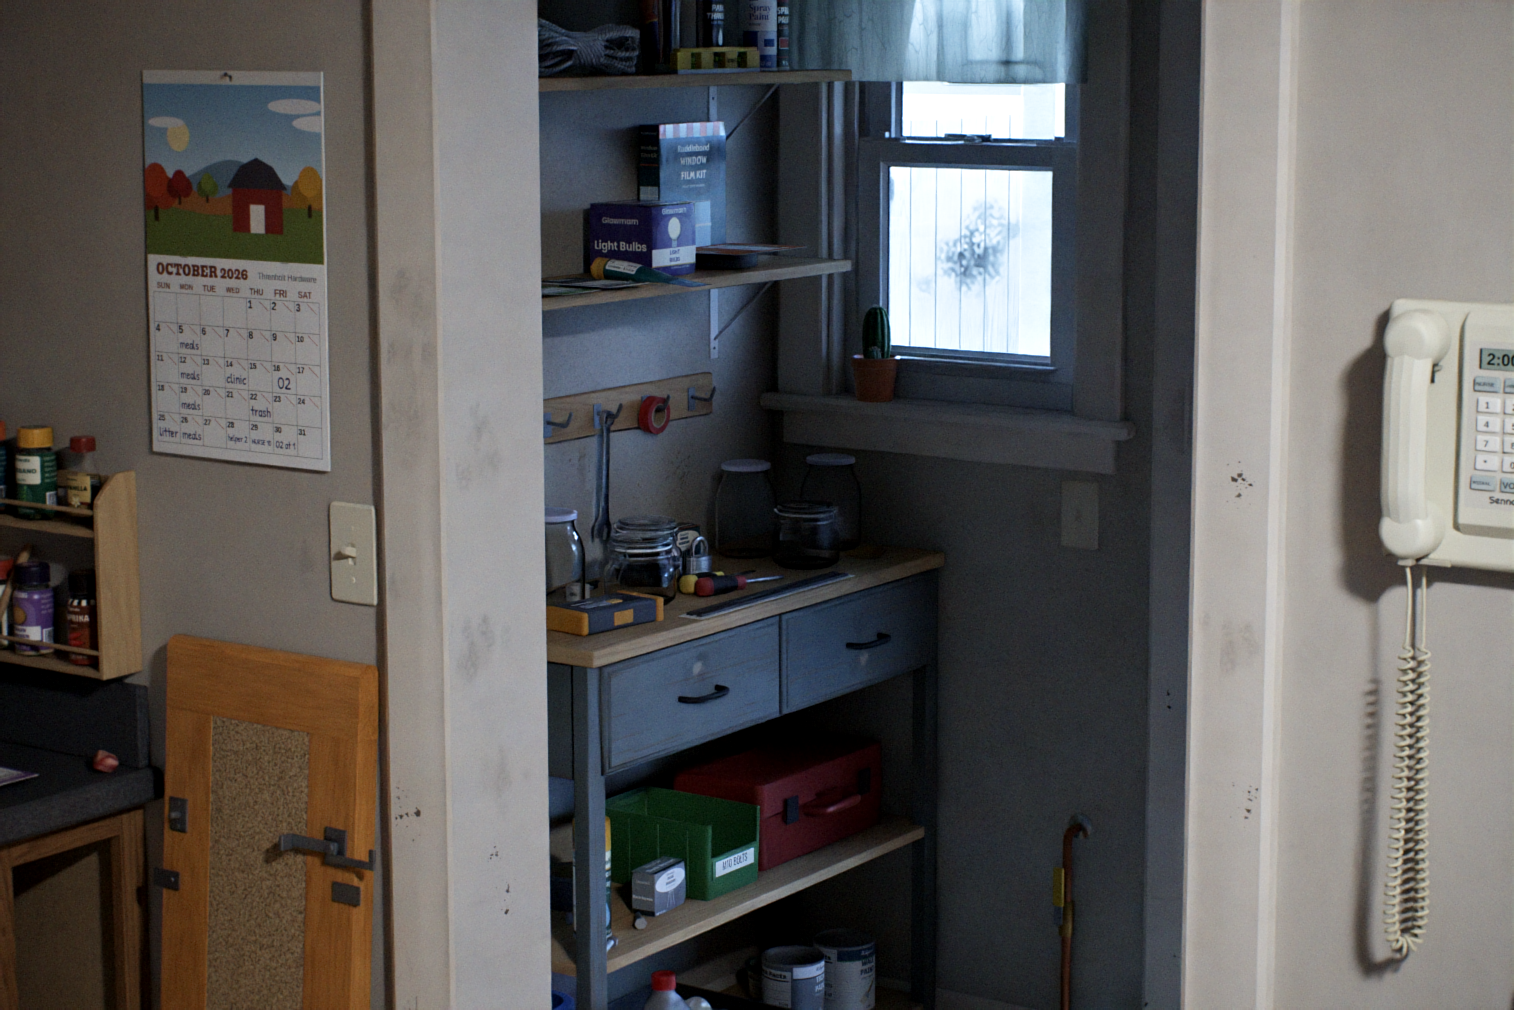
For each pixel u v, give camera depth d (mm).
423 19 3148
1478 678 2576
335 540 3332
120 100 3444
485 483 3275
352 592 3328
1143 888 4941
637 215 4641
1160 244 4743
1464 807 2600
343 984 3343
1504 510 2499
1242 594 2676
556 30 4427
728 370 5119
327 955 3354
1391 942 2657
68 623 3537
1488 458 2498
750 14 4841
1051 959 5064
